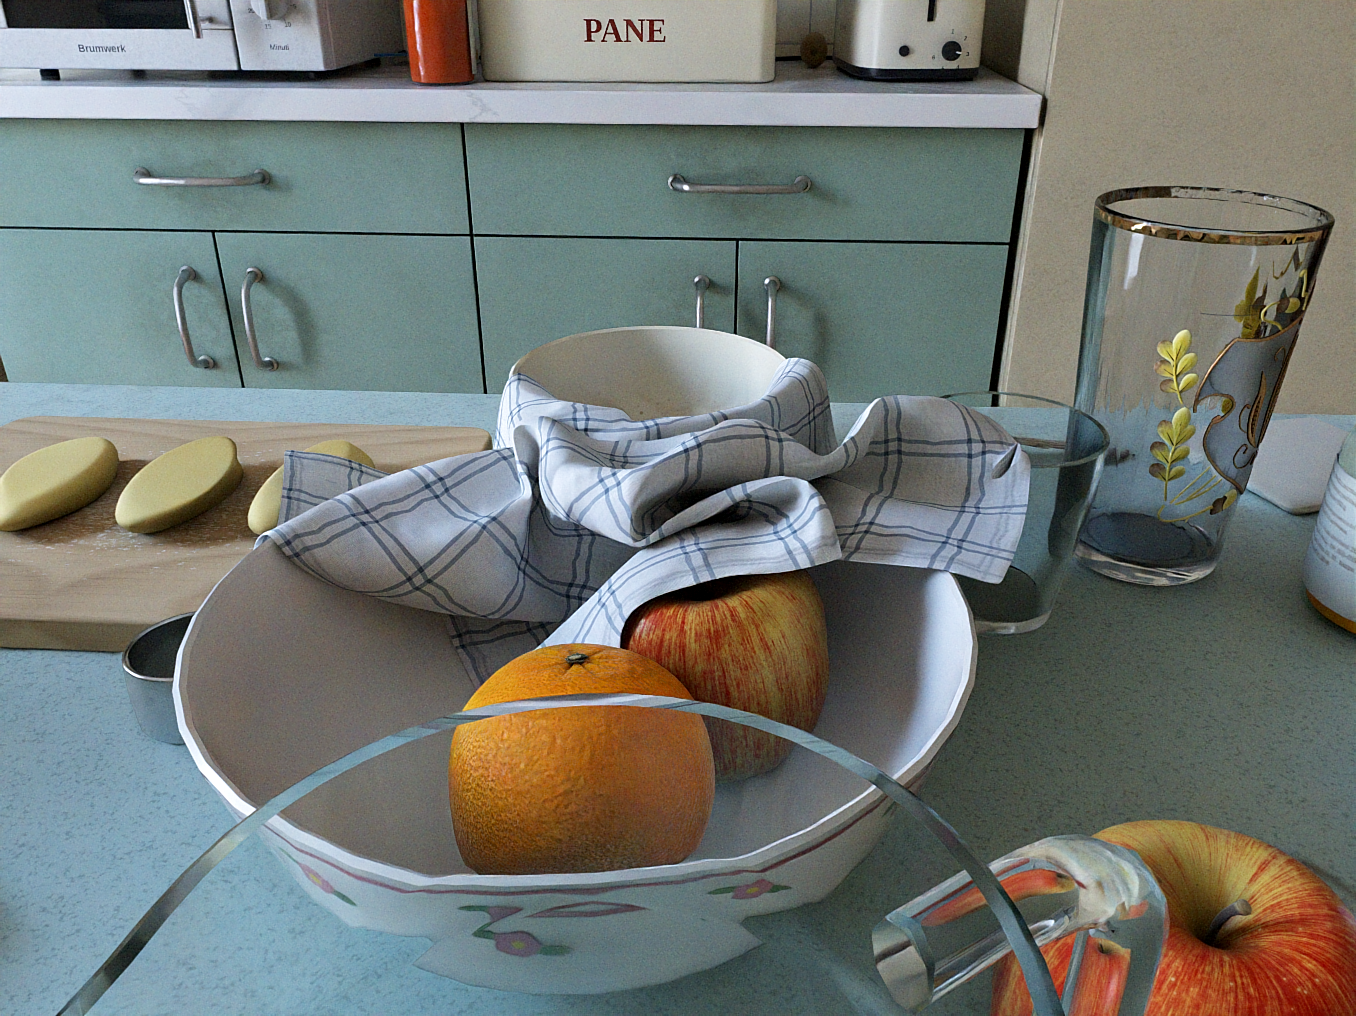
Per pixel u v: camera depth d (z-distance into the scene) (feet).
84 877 1.064
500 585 1.256
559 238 4.628
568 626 1.158
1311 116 4.132
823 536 1.110
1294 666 1.381
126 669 1.218
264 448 1.855
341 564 1.188
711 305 4.717
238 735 1.023
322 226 4.667
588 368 1.915
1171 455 1.438
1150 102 4.146
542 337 4.833
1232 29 4.015
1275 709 1.302
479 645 1.321
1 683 1.345
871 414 1.265
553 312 4.777
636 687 0.927
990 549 1.150
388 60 5.422
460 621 1.336
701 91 4.233
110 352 4.998
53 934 1.002
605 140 4.431
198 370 5.011
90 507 1.657
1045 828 1.125
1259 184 4.256
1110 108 4.164
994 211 4.462
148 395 2.218
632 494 1.133
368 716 1.198
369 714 1.201
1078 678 1.357
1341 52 4.027
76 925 1.011
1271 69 4.067
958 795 1.169
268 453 1.837
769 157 4.421
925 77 4.520
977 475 1.291
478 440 1.887
